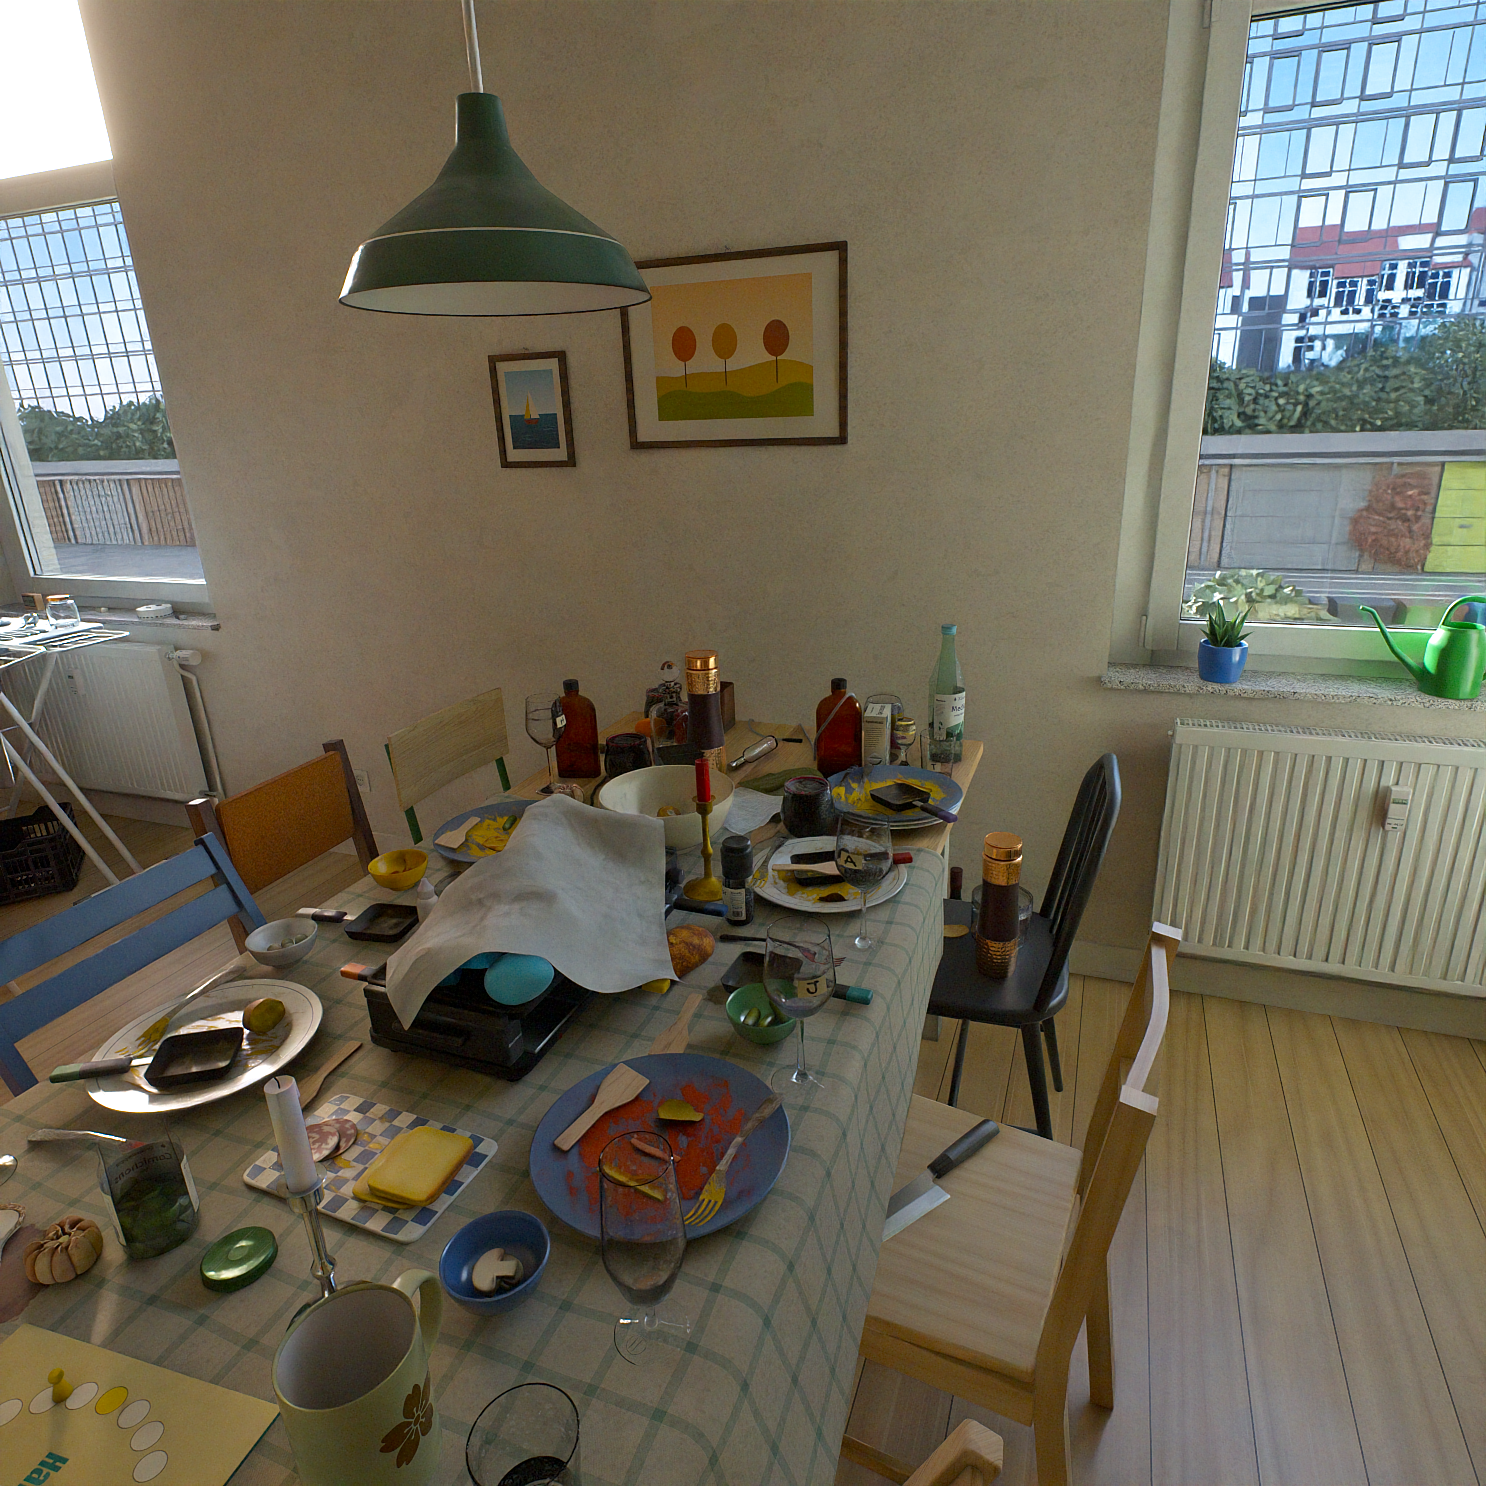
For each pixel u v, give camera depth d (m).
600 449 2.579
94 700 3.526
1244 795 2.167
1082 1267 0.985
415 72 2.423
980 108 2.010
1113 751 2.349
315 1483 0.647
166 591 3.510
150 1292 0.851
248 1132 1.039
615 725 2.350
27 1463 0.709
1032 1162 1.349
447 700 3.057
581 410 2.562
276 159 2.645
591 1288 0.838
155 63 2.684
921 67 2.024
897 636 2.451
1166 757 2.307
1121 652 2.390
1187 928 2.320
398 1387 0.648
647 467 2.547
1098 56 1.909
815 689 2.582
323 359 2.804
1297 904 2.205
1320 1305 1.613
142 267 2.932
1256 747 2.123
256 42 2.553
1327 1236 1.744
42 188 3.109
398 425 2.785
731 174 2.231
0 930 2.999
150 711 3.429
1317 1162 1.911
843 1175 1.012
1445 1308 1.600
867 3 2.022
